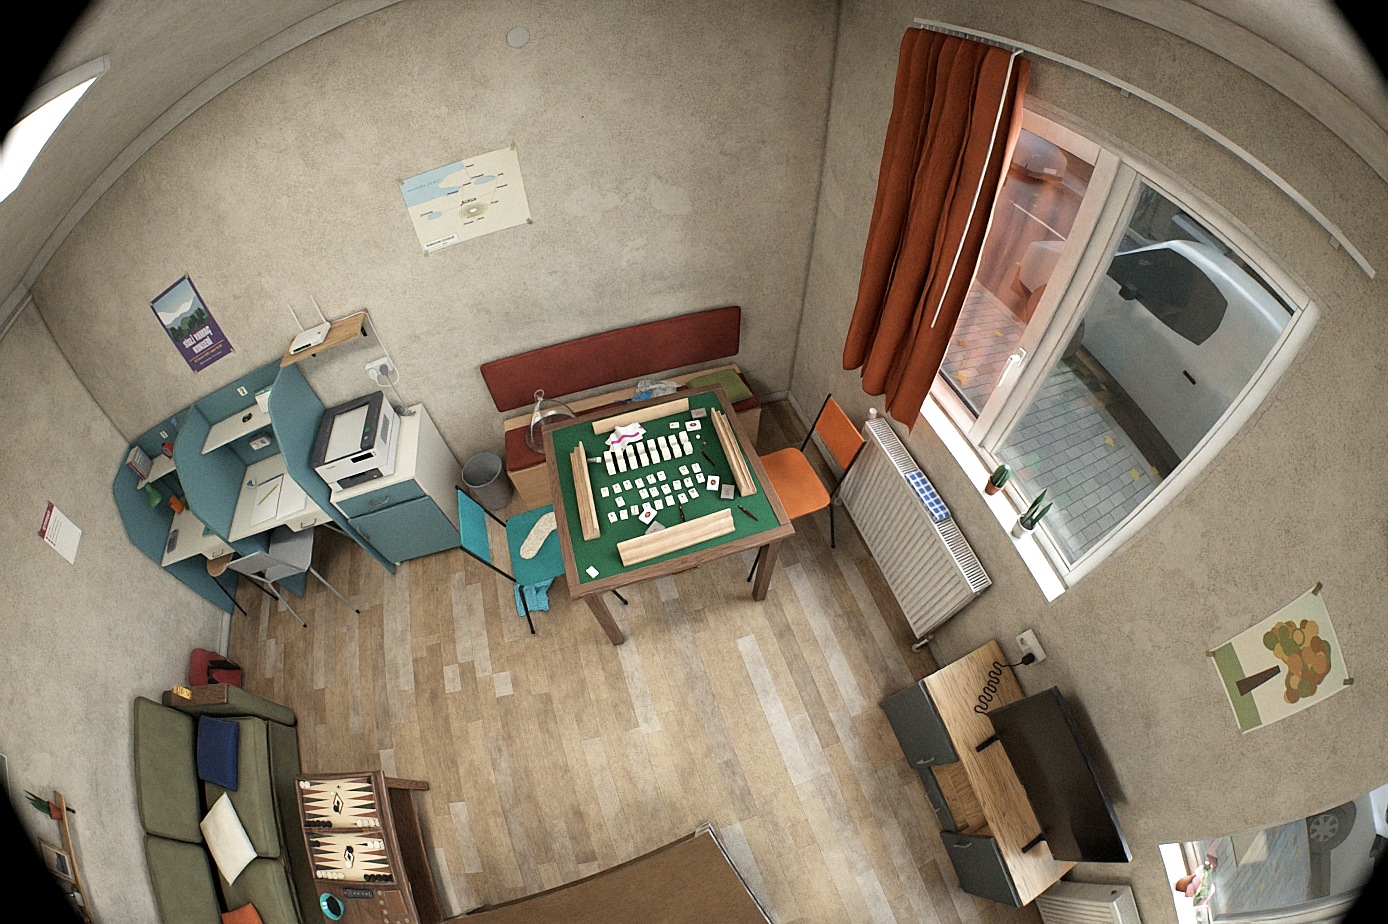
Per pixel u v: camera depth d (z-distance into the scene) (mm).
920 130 1137
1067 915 985
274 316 1517
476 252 1782
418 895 1252
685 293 2350
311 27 716
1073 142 868
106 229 630
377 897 1039
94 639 788
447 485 2390
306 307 1578
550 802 1745
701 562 1710
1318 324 345
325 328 1619
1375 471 240
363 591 2321
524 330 2188
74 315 691
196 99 607
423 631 2213
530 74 1281
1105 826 829
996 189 1077
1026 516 1455
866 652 2206
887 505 2119
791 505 2206
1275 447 520
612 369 2505
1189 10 254
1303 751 325
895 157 1281
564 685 2099
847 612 2340
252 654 1960
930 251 1389
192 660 1481
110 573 1050
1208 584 739
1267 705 494
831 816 1724
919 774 1735
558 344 2282
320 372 1849
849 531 2630
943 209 1204
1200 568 765
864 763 1870
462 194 1557
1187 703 776
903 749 1821
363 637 2151
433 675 2071
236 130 843
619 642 2220
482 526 1881
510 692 2058
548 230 1836
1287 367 497
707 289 2373
